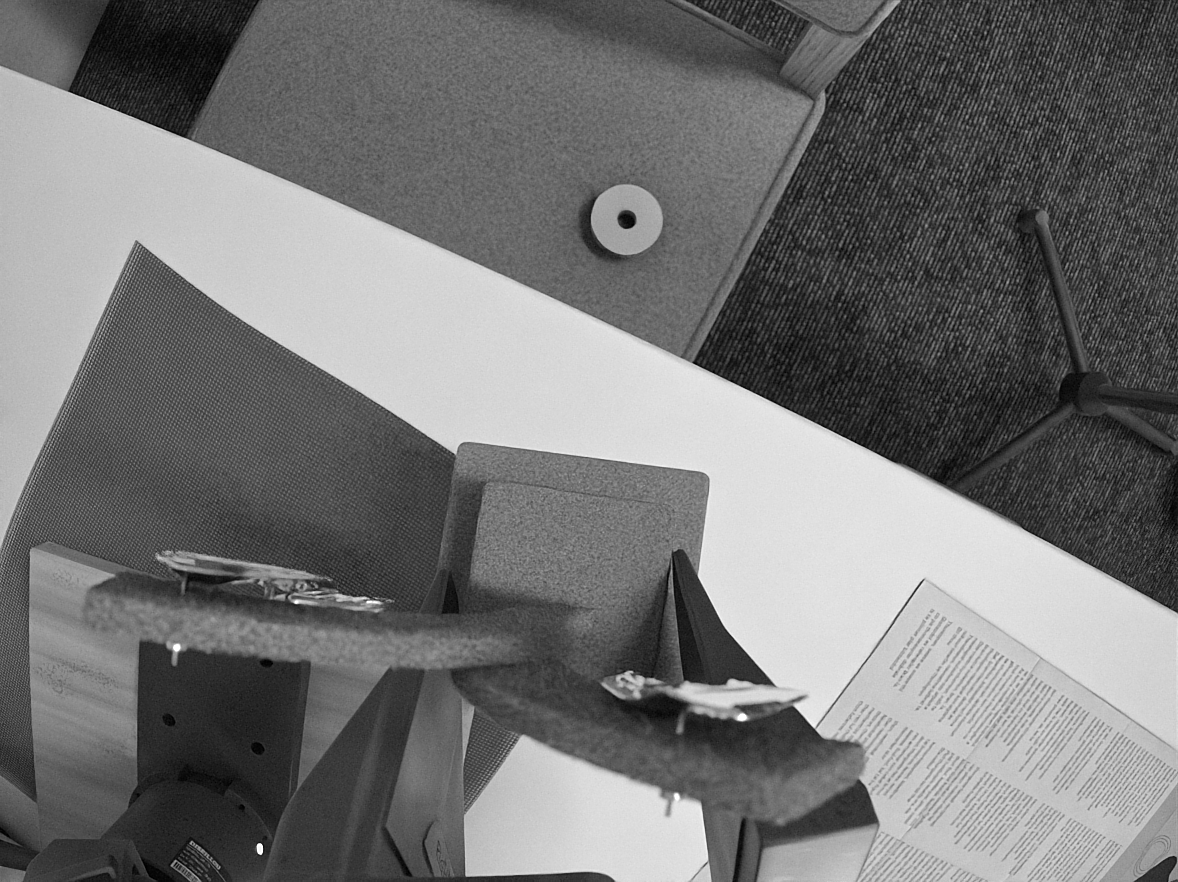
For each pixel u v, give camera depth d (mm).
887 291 996
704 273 522
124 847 191
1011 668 281
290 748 259
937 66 950
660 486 189
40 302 260
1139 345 1004
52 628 264
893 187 976
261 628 74
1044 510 1040
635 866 293
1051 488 1035
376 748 127
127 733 270
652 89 502
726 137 509
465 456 197
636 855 292
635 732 70
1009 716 284
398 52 495
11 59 810
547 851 292
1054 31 938
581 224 514
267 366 264
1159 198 972
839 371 1011
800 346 1007
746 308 1000
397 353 264
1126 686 284
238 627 73
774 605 277
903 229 984
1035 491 1036
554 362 264
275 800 263
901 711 283
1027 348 1006
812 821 107
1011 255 987
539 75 500
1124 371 1010
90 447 268
